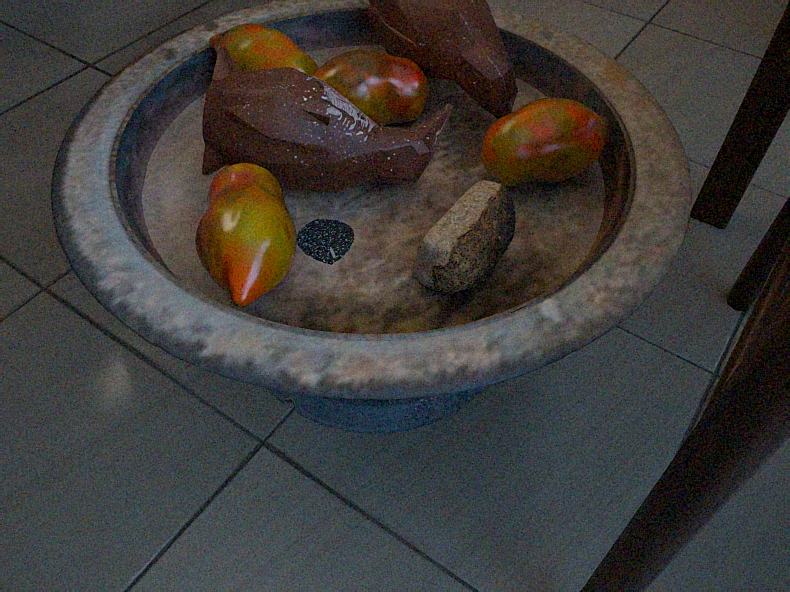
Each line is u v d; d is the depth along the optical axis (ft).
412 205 1.641
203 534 1.747
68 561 1.696
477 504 1.810
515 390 2.043
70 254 1.375
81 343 2.130
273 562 1.704
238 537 1.744
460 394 1.993
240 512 1.787
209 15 3.473
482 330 1.265
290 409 1.992
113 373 2.060
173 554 1.713
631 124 1.691
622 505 1.814
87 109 1.694
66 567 1.686
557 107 1.579
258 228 1.330
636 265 1.375
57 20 3.419
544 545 1.741
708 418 0.958
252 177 1.428
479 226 1.374
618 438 1.944
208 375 2.060
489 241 1.370
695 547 1.744
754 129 2.198
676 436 1.950
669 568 1.708
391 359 1.218
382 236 1.573
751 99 2.143
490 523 1.777
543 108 1.575
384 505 1.804
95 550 1.715
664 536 1.107
